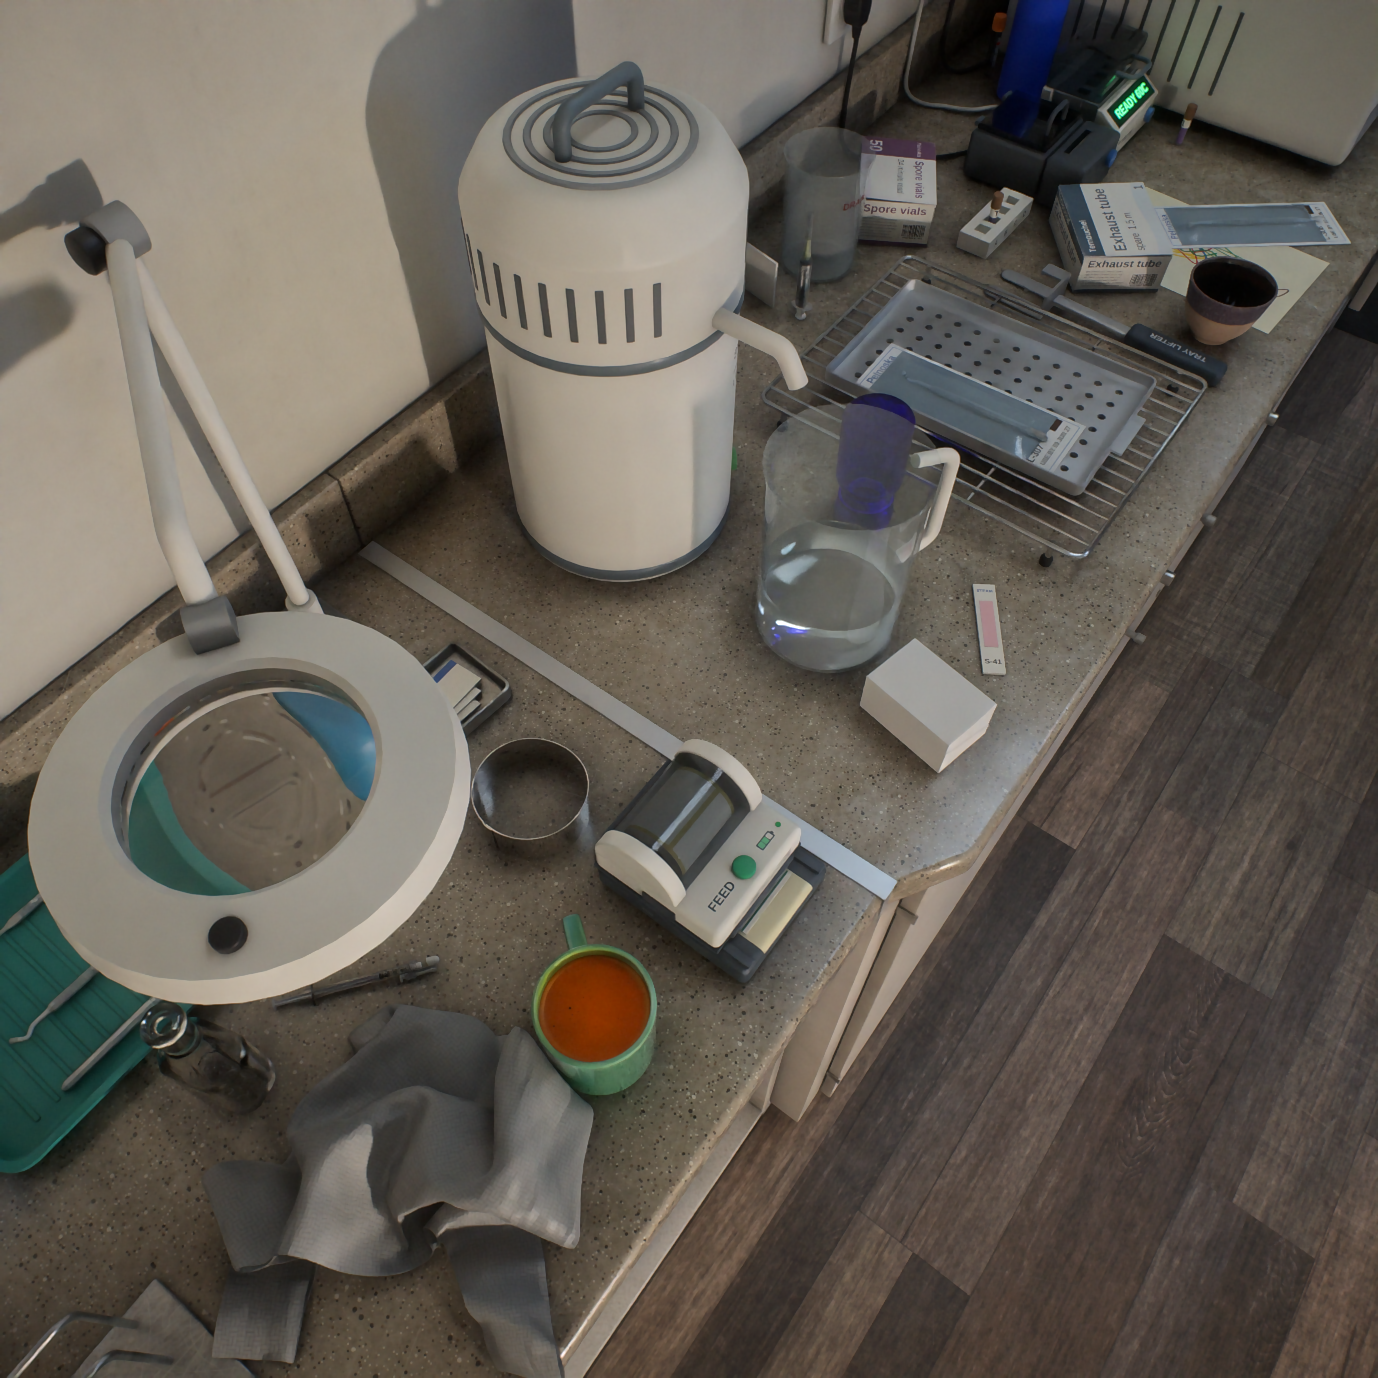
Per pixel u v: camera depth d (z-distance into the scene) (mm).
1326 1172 1584
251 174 772
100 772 521
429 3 820
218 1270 709
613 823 818
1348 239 1314
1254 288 1190
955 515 1071
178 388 814
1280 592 2176
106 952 477
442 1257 713
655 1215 727
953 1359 1457
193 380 743
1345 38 1275
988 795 900
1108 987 1735
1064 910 1807
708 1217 1552
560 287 753
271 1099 768
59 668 856
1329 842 1874
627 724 937
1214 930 1787
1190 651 2097
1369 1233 1540
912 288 1208
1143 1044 1686
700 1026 796
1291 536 2258
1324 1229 1543
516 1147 680
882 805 895
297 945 478
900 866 865
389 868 497
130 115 683
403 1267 702
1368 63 1278
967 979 1743
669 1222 1442
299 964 478
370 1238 702
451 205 943
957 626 996
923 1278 1510
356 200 858
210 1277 707
